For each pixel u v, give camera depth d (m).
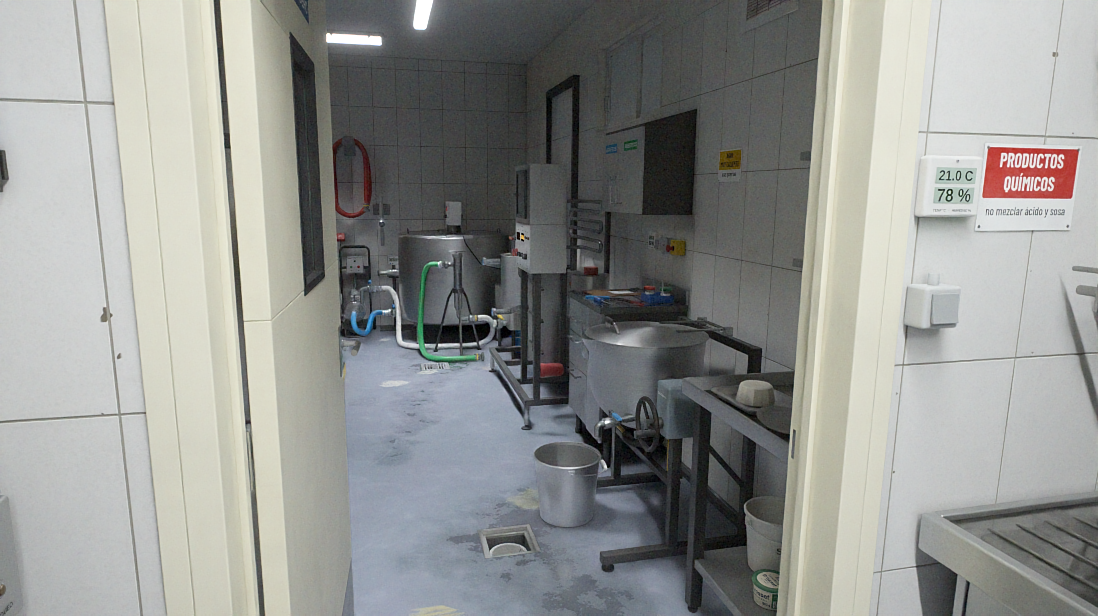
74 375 0.844
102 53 0.792
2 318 0.814
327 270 1.751
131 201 0.820
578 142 5.418
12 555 0.823
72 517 0.872
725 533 2.912
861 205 1.085
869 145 1.063
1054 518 1.208
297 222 1.310
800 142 2.533
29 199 0.799
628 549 2.643
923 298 1.087
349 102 6.914
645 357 2.620
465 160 7.298
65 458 0.858
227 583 0.929
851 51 1.096
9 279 0.809
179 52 0.805
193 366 0.870
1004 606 1.098
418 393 4.909
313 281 1.479
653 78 4.169
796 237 2.578
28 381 0.832
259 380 1.056
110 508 0.881
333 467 1.762
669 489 2.625
